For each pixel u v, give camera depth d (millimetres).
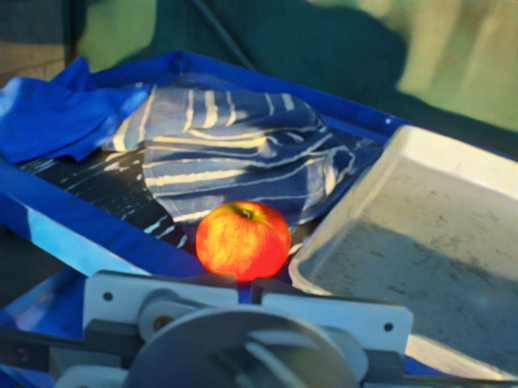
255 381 64
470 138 906
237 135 508
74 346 118
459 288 367
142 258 350
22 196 396
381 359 118
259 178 469
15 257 1416
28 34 1181
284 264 366
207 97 588
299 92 662
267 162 469
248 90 704
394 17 871
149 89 602
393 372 117
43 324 656
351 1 890
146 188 432
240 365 69
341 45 946
